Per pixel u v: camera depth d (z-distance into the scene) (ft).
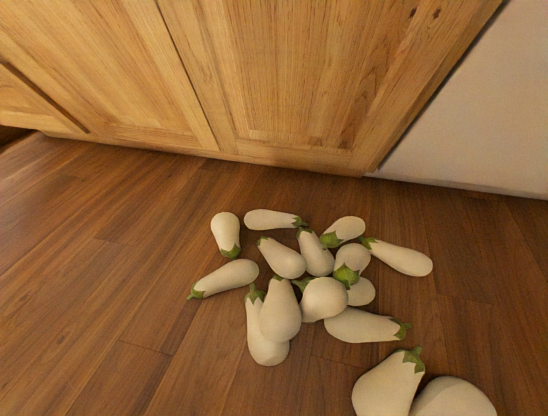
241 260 1.412
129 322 1.337
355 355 1.216
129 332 1.301
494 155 1.320
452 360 1.198
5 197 2.056
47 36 1.169
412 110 1.178
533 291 1.440
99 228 1.809
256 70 1.101
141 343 1.263
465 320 1.329
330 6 0.804
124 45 1.124
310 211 1.911
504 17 0.752
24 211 1.939
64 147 2.601
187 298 1.379
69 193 2.085
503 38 0.804
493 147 1.267
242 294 1.443
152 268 1.570
